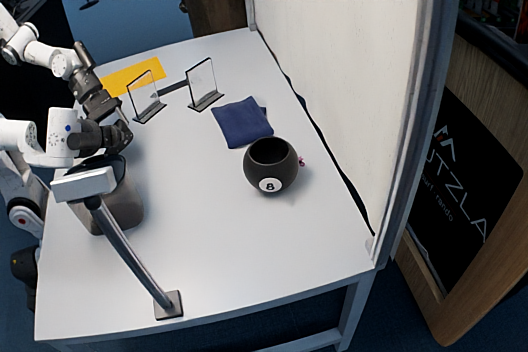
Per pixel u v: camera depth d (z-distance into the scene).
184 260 0.767
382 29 0.531
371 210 0.774
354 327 1.036
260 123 1.041
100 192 0.410
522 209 0.614
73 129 0.624
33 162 0.588
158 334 1.331
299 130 1.042
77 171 0.770
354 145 0.811
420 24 0.364
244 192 0.894
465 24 0.614
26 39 0.849
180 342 1.307
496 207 0.792
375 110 0.651
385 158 0.644
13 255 1.195
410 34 0.455
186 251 0.783
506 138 0.628
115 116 1.175
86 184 0.404
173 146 1.034
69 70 0.840
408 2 0.429
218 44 1.484
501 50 0.537
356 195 1.782
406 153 0.488
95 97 0.879
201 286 0.720
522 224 0.620
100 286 0.721
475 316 0.839
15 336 1.261
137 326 0.655
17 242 1.673
